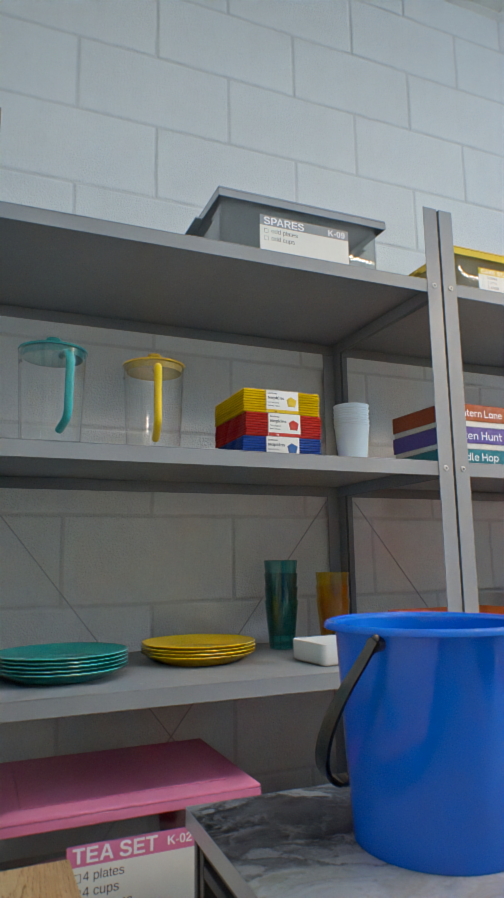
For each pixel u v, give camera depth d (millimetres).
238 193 1278
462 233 2050
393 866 753
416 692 756
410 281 1337
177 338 1624
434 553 1820
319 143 1889
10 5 1591
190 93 1749
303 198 1837
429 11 2149
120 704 990
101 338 1549
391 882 716
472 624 956
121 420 1537
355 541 1729
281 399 1276
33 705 944
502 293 1432
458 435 1318
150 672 1161
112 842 998
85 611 1439
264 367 1705
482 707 749
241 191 1281
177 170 1697
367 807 789
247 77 1828
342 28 1991
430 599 1791
